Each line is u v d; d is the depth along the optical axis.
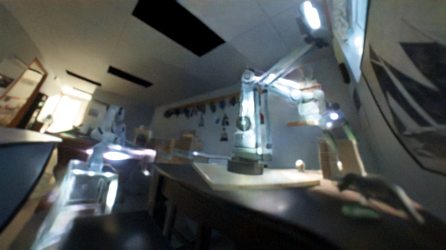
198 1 1.346
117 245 0.237
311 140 1.557
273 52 1.890
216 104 3.207
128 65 2.784
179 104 4.518
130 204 1.549
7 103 4.732
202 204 0.341
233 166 0.501
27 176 0.393
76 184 1.340
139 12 1.539
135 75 3.196
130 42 2.078
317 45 0.326
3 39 1.686
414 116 0.397
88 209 1.188
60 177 1.164
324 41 0.311
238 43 1.832
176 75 2.934
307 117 1.709
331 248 0.128
